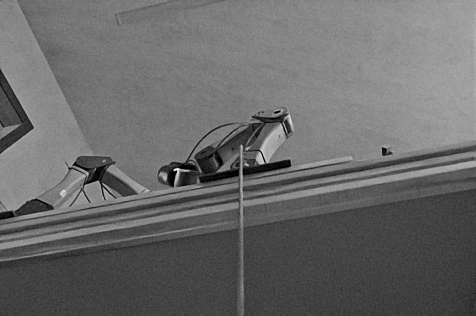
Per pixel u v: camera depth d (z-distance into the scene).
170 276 0.729
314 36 2.358
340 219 0.655
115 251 0.691
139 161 2.844
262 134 0.921
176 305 0.776
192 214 0.589
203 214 0.585
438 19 2.311
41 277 0.726
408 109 2.636
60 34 2.334
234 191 0.619
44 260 0.701
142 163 2.854
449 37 2.370
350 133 2.734
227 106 2.609
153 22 2.302
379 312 0.796
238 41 2.369
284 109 0.985
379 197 0.571
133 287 0.745
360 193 0.567
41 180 2.140
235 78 2.500
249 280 0.737
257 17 2.293
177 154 2.814
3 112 2.031
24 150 2.043
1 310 0.779
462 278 0.741
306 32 2.344
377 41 2.379
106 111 2.619
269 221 0.595
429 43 2.389
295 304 0.779
